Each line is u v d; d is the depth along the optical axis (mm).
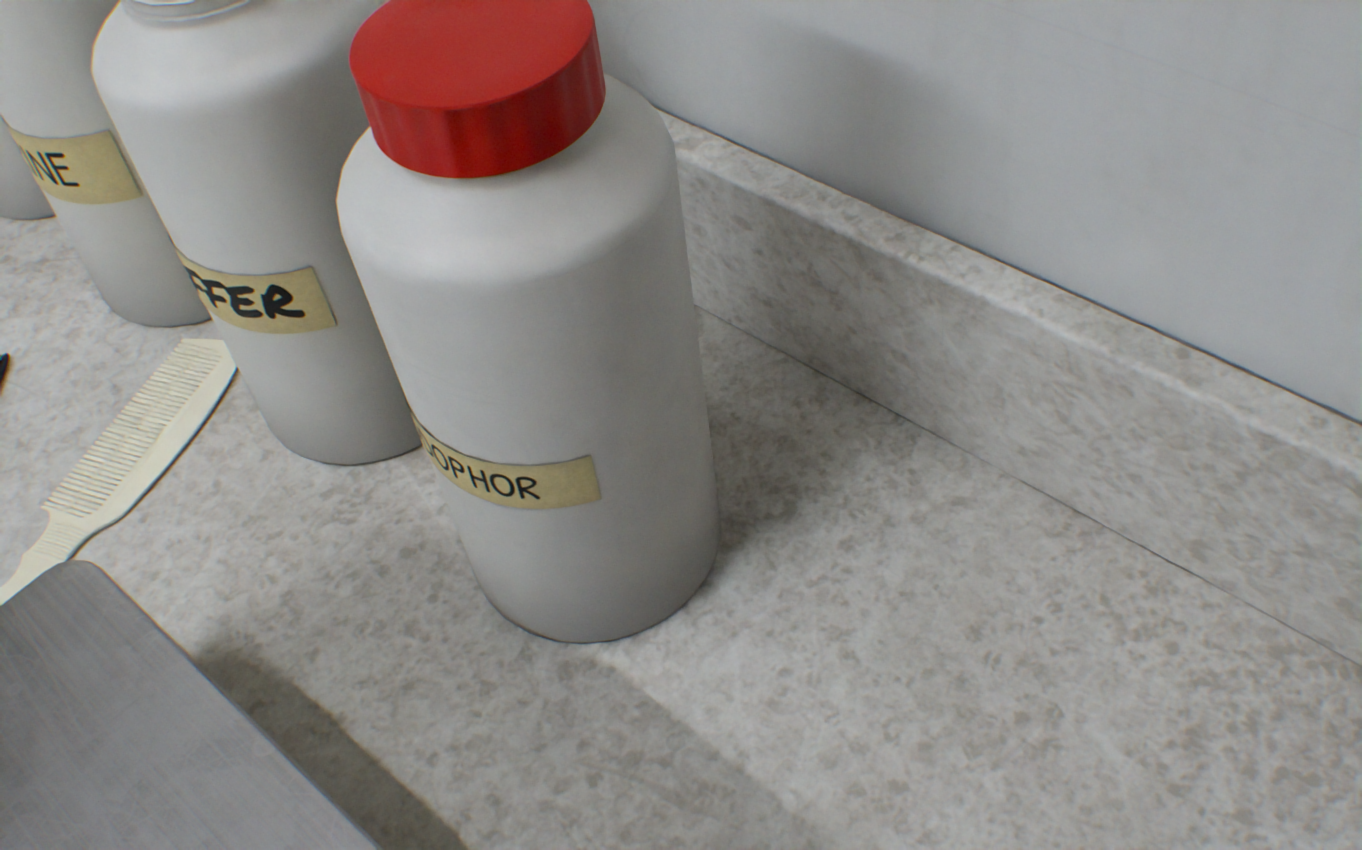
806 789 388
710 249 499
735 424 489
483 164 299
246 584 461
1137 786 379
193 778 327
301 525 477
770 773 393
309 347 444
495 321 315
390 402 473
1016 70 372
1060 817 375
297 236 409
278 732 420
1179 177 357
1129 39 340
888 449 473
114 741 337
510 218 305
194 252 421
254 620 450
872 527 450
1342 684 393
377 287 324
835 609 429
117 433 516
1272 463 369
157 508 490
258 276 418
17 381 546
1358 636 387
